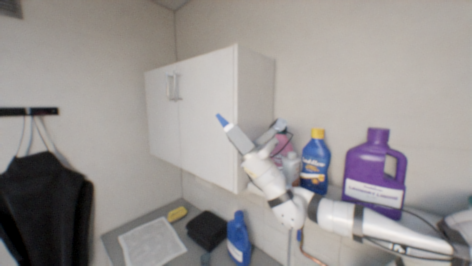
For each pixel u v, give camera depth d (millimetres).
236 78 657
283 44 828
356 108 664
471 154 495
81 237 1060
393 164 611
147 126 1326
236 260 943
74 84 991
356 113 666
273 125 442
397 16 563
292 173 633
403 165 508
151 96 1175
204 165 858
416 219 529
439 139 533
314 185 670
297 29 777
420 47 537
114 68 1129
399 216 513
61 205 946
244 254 916
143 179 1343
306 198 426
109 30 1090
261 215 1029
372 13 603
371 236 316
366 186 540
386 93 602
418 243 277
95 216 1130
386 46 589
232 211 1197
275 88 881
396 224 304
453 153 517
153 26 1288
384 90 605
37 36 870
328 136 741
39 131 907
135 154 1280
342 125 702
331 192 689
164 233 1171
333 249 775
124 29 1150
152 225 1248
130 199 1284
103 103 1103
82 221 1055
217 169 794
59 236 965
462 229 276
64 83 960
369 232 318
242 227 939
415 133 566
